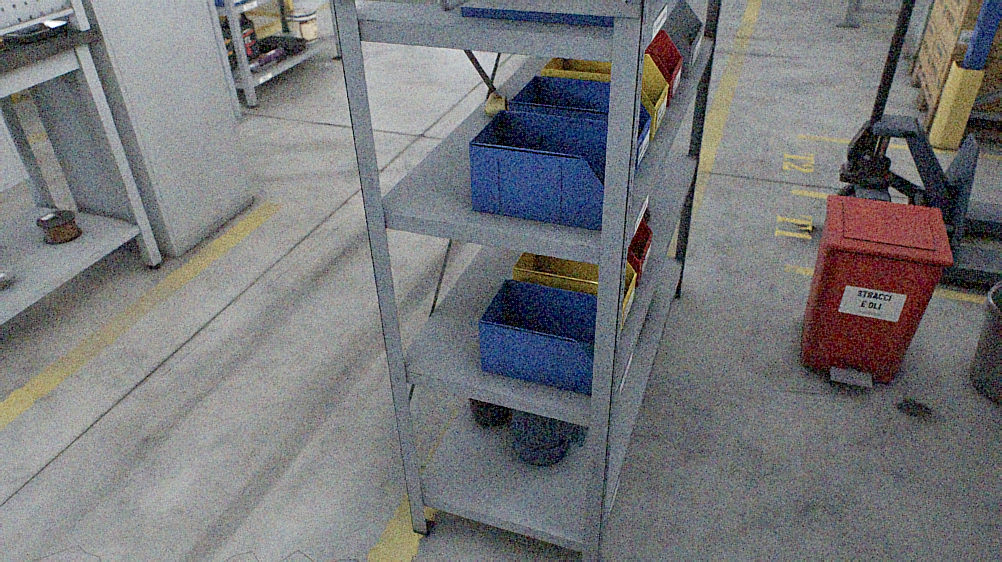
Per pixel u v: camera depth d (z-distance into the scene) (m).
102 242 2.523
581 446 1.658
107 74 2.398
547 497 1.640
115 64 2.379
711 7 1.984
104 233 2.575
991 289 2.011
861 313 1.999
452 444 1.781
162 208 2.681
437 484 1.680
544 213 1.180
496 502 1.633
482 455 1.749
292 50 4.432
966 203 2.427
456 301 1.628
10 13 2.047
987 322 2.004
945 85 3.370
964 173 2.502
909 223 1.971
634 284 1.570
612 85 0.966
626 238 1.112
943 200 2.545
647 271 1.706
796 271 2.609
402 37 1.042
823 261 1.988
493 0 0.952
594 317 1.447
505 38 0.988
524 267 1.582
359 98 1.119
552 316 1.484
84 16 2.248
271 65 4.298
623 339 1.500
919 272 1.873
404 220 1.226
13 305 2.221
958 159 2.605
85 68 2.300
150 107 2.545
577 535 1.555
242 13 4.320
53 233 2.506
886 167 2.587
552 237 1.149
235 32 3.882
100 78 2.419
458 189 1.295
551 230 1.167
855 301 1.984
